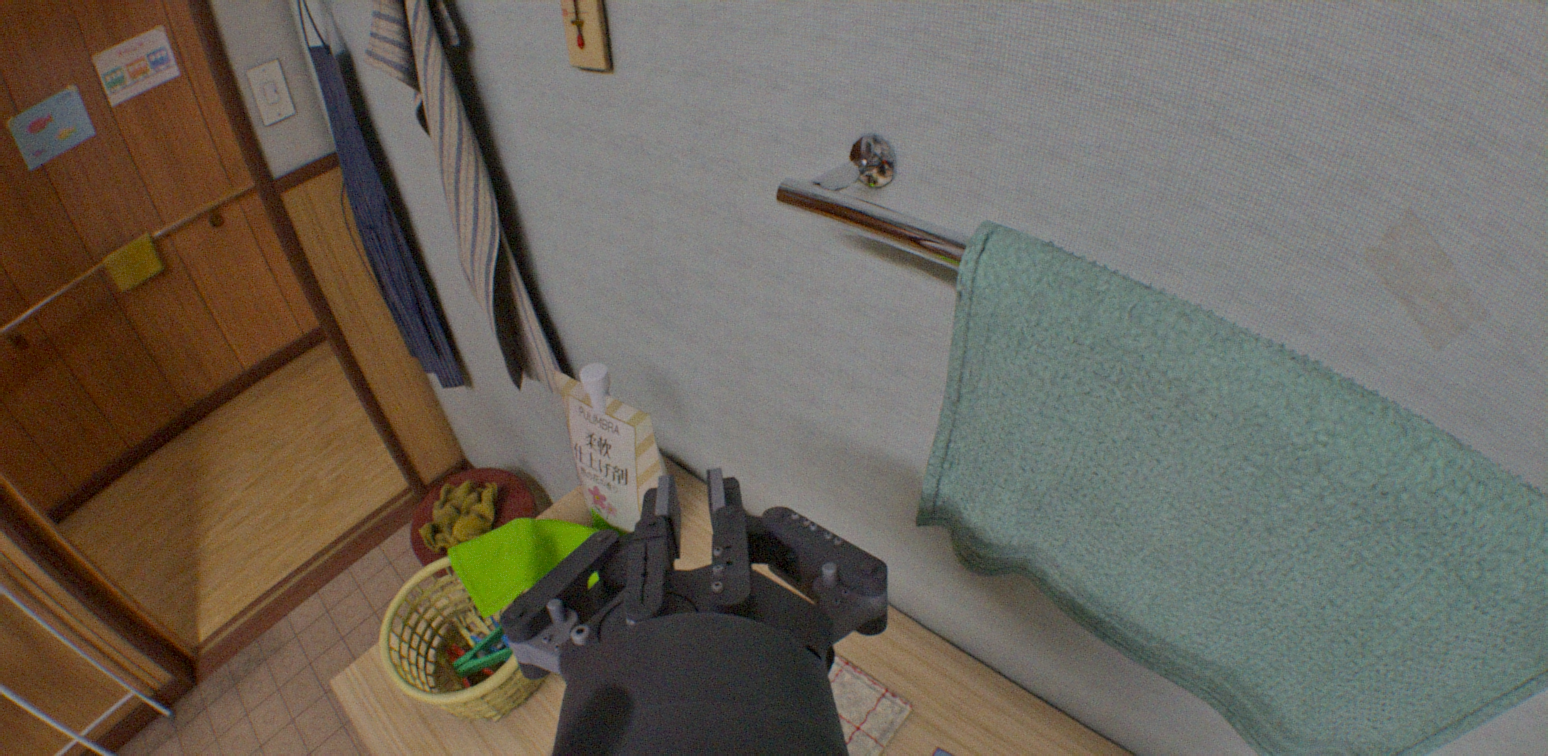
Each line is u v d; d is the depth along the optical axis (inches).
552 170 24.12
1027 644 20.29
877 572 7.57
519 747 20.58
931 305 15.62
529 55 20.81
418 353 50.77
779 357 21.04
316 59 33.59
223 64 34.95
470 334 43.96
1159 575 10.63
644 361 27.61
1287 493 8.03
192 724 48.36
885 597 7.68
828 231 16.56
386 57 21.60
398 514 70.34
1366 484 6.88
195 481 74.78
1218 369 8.05
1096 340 9.30
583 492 27.10
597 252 25.24
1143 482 9.92
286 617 59.19
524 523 23.47
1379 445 6.62
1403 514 6.62
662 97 17.74
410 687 18.77
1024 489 11.90
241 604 60.01
